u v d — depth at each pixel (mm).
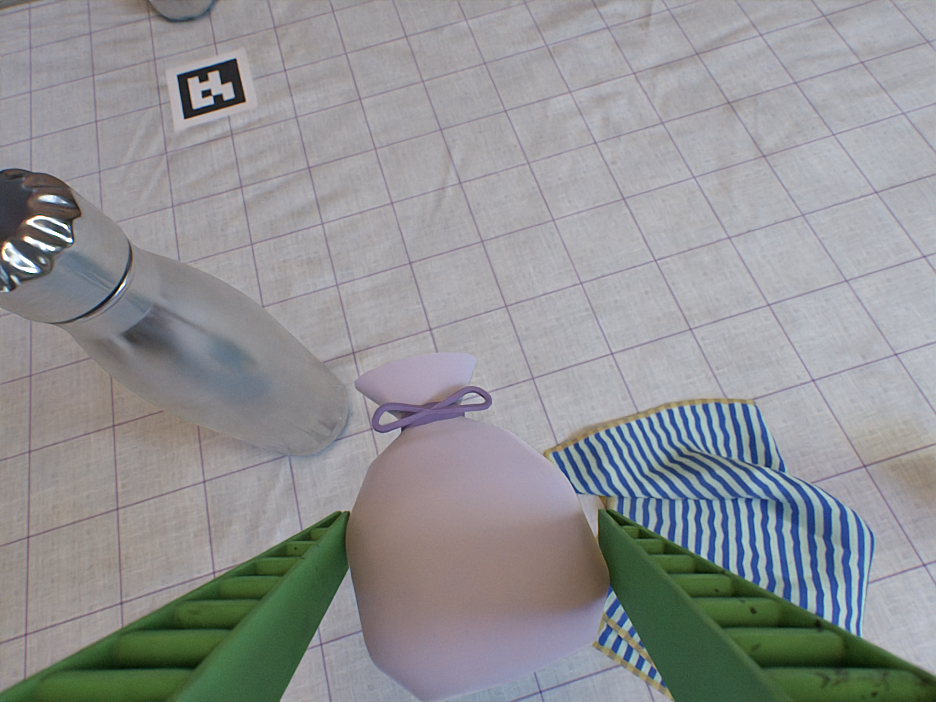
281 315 418
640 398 374
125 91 518
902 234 406
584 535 135
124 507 372
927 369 368
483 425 161
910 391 363
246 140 486
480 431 157
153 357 195
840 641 75
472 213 440
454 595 118
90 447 389
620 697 311
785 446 356
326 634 334
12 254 141
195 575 352
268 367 246
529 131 467
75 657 71
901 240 404
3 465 389
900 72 461
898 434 354
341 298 420
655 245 417
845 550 309
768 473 318
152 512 369
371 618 120
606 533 134
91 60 537
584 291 407
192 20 548
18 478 384
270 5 549
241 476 374
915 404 360
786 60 475
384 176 460
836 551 311
